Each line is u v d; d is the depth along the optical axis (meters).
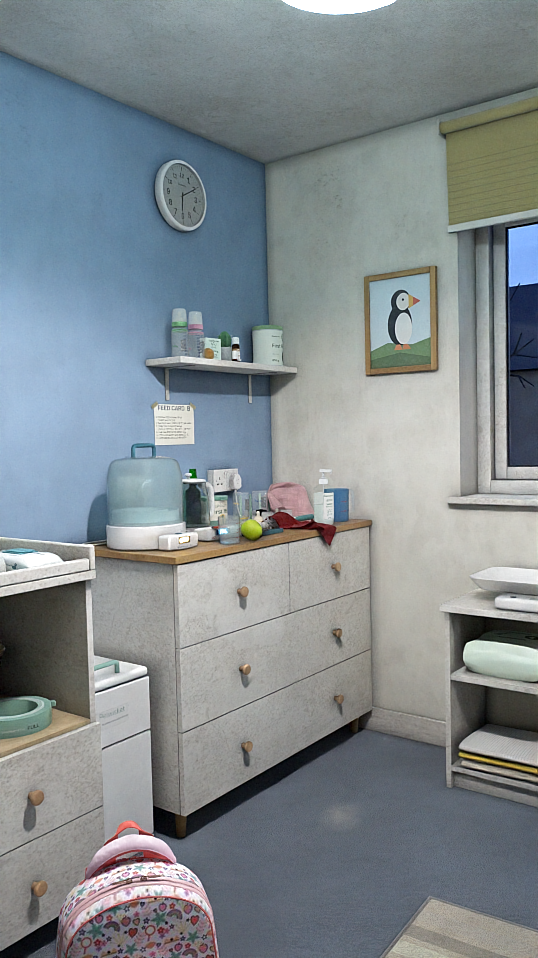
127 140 2.764
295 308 3.338
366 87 2.667
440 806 2.544
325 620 2.914
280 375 3.403
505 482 3.005
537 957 1.793
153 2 2.119
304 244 3.294
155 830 2.432
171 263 2.945
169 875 1.422
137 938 1.353
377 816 2.488
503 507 2.850
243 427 3.294
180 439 2.992
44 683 2.081
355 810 2.531
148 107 2.785
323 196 3.226
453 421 2.946
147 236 2.846
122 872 1.418
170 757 2.345
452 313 2.925
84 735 1.939
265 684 2.628
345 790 2.676
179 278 2.980
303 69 2.526
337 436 3.249
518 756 2.544
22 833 1.800
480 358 3.036
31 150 2.450
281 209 3.353
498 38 2.357
